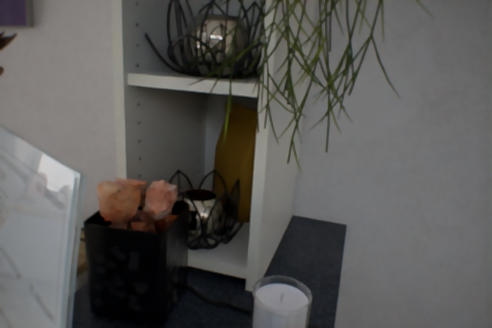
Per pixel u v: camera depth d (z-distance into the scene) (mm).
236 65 579
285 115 663
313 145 892
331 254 769
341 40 816
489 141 779
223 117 932
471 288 866
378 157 856
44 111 1100
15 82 1107
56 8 1003
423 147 822
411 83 797
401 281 913
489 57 740
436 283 889
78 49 1014
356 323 977
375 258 918
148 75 596
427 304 908
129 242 496
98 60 1004
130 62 612
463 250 851
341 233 866
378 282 931
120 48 588
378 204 883
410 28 771
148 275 505
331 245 806
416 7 757
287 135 712
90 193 1126
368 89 825
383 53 799
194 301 598
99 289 524
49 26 1023
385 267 916
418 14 760
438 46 764
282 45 560
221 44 606
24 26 1020
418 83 793
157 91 704
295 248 783
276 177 665
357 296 957
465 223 835
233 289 634
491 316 868
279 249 775
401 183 855
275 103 571
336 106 854
